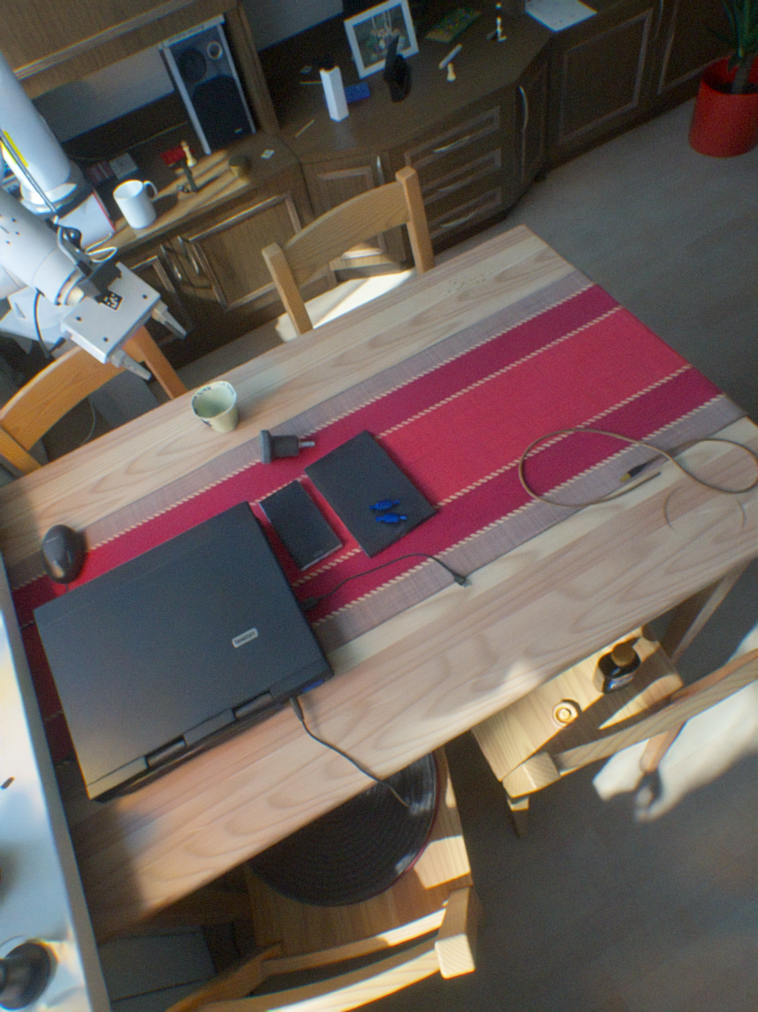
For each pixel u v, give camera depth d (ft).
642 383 3.365
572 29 6.739
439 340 3.757
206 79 6.158
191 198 6.328
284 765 2.718
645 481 3.073
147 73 6.691
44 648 2.933
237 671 2.801
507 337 3.675
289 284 4.068
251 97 6.518
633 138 8.272
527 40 6.726
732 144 7.635
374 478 3.308
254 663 2.808
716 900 4.243
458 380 3.581
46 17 5.096
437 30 7.030
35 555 3.476
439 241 7.429
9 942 2.317
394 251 7.283
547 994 4.150
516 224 7.829
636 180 7.863
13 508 3.676
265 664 2.801
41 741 2.751
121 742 2.733
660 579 2.840
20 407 3.691
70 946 2.277
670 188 7.690
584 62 7.134
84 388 3.907
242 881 4.771
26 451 3.802
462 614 2.914
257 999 2.231
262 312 7.566
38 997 2.214
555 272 3.873
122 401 5.319
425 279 4.031
